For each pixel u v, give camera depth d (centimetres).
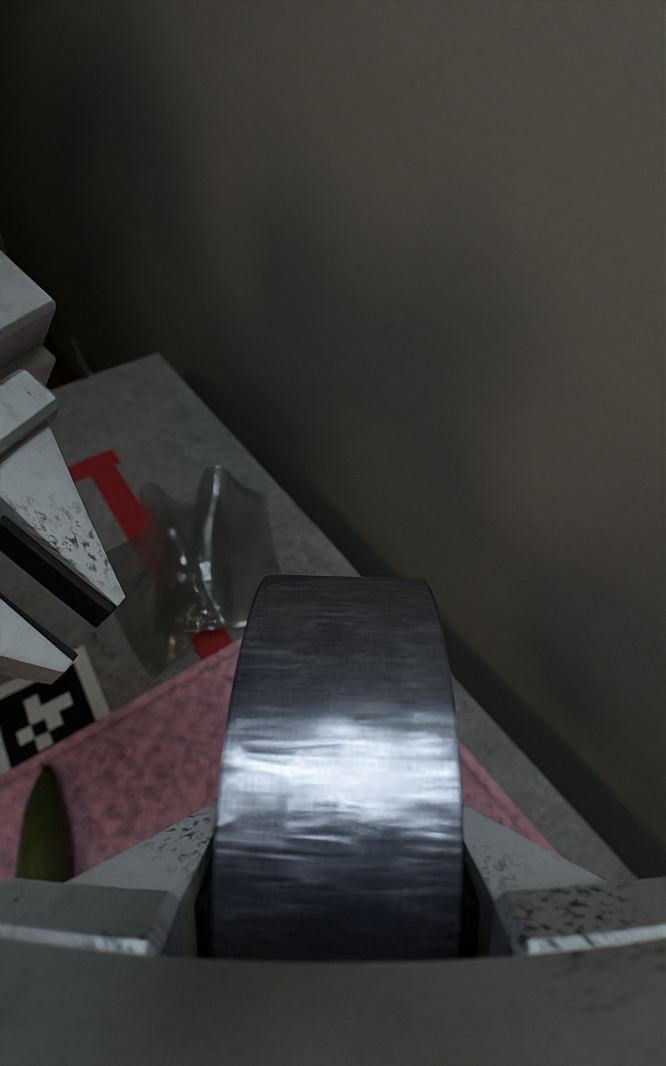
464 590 50.6
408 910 7.6
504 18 23.7
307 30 34.4
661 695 35.9
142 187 70.8
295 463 69.6
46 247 146.4
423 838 7.8
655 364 26.7
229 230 56.7
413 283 38.4
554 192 26.8
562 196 26.5
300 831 7.9
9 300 10.9
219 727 41.0
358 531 63.4
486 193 30.1
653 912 6.0
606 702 41.0
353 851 7.8
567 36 21.9
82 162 87.5
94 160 82.0
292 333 55.7
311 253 46.7
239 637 46.6
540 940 5.7
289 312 54.3
